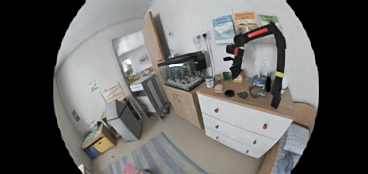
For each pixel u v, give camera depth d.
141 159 0.855
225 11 0.486
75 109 0.614
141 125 1.601
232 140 0.656
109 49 1.193
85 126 0.829
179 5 0.744
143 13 1.308
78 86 0.715
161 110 1.695
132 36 2.486
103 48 1.073
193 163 0.749
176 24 0.989
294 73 0.243
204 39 0.847
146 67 5.808
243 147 0.568
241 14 0.397
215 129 0.790
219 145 0.881
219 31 0.633
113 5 0.452
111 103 0.986
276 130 0.263
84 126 0.800
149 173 0.623
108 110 0.953
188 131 1.244
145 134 1.347
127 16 1.080
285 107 0.230
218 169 0.593
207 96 0.640
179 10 0.801
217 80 0.727
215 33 0.672
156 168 0.727
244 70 0.691
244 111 0.443
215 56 0.869
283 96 0.294
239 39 0.332
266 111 0.308
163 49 1.562
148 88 1.306
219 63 0.878
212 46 0.827
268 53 0.420
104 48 1.092
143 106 1.616
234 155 0.676
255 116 0.386
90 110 1.016
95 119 1.114
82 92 0.828
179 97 1.139
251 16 0.341
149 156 0.911
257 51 0.499
